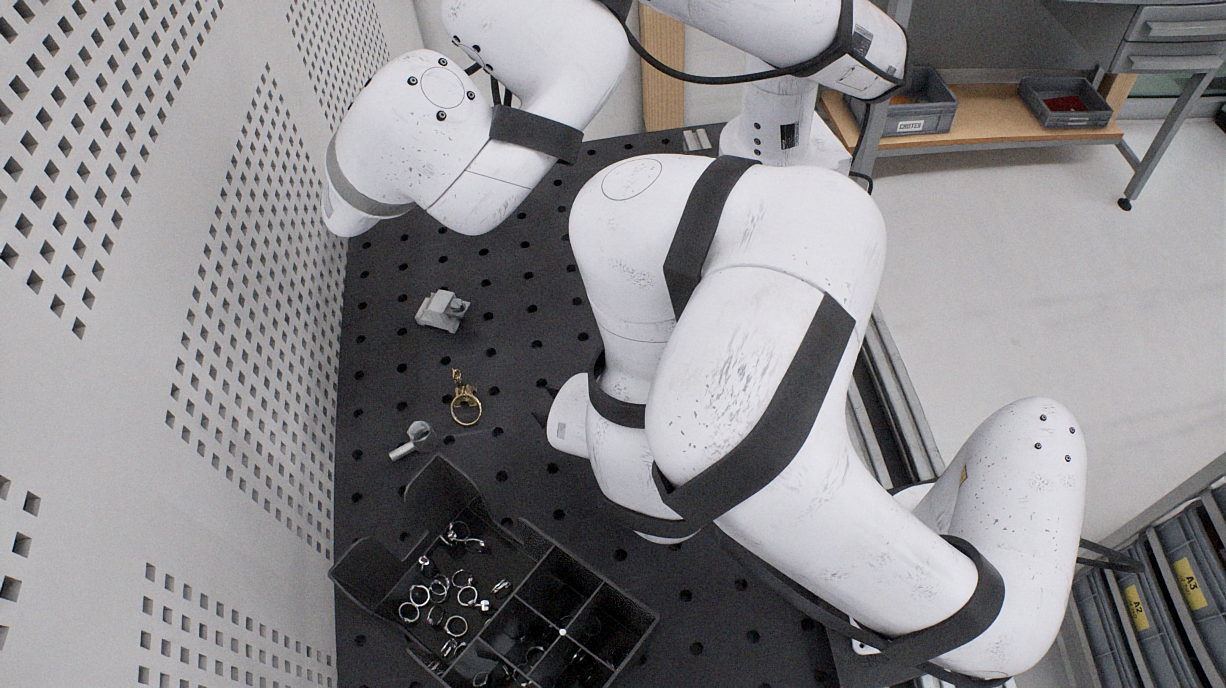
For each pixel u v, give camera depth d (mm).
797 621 614
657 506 462
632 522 485
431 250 882
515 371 777
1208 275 1914
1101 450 1622
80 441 367
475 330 810
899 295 1930
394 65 383
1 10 320
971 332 1849
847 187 318
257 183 709
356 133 395
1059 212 2084
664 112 2036
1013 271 1957
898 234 2053
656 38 1816
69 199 387
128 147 451
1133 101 2292
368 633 626
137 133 464
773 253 295
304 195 848
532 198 920
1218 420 1629
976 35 1932
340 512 695
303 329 799
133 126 458
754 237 305
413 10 1694
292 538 673
